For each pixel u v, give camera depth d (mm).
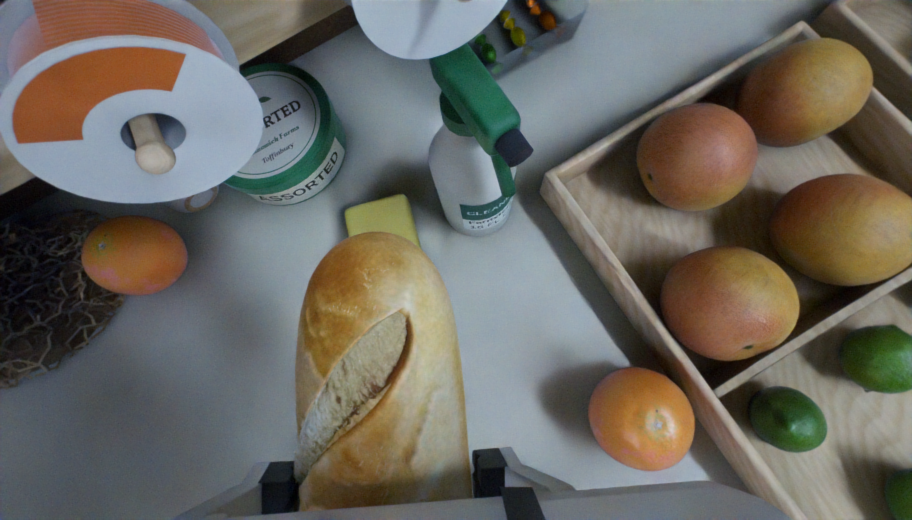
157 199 200
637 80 466
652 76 465
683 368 349
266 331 434
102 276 384
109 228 388
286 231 458
